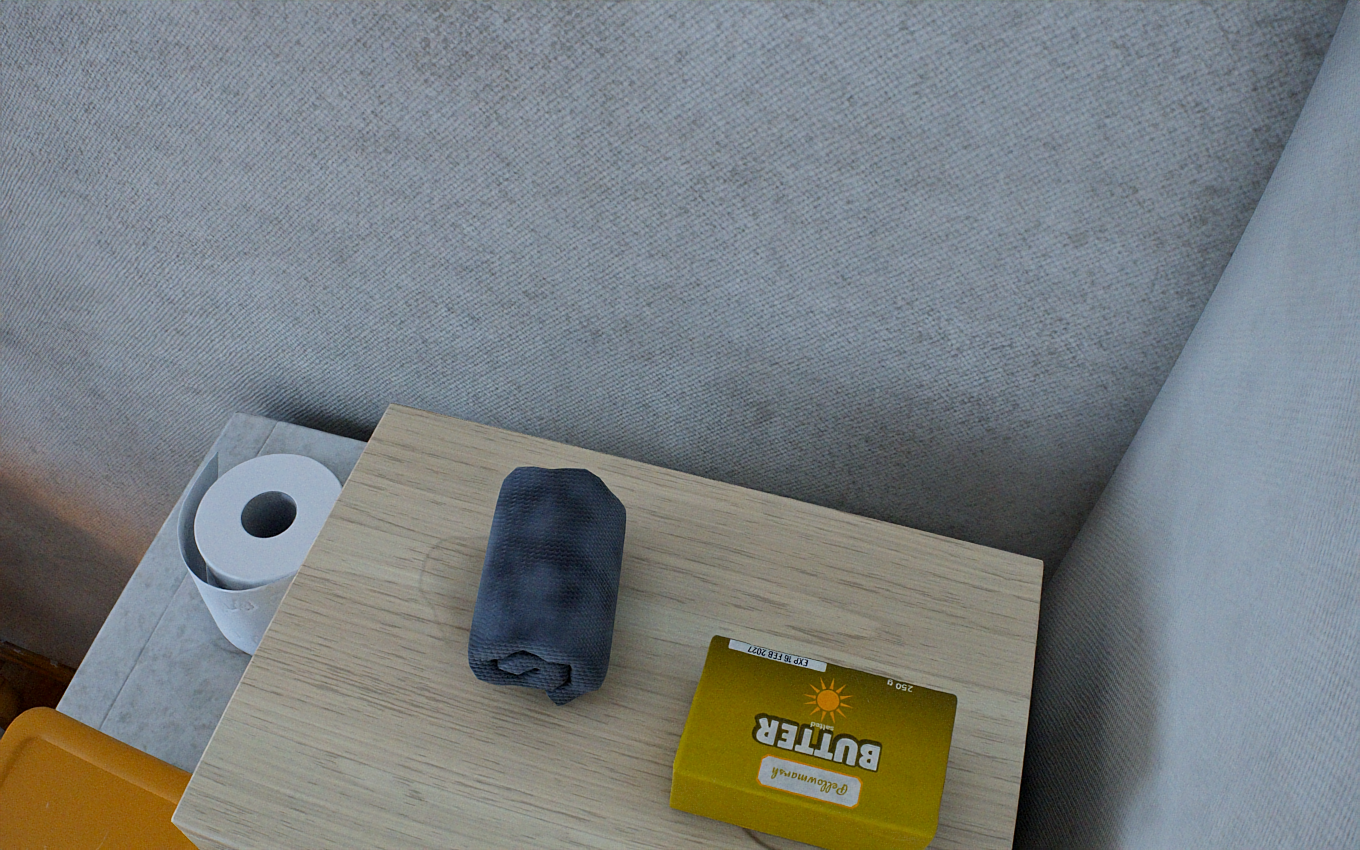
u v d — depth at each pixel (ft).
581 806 1.393
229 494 1.985
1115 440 1.884
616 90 1.607
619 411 2.213
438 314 2.128
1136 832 1.358
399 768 1.413
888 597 1.596
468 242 1.949
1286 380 1.220
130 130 1.932
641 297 1.943
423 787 1.399
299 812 1.369
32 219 2.229
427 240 1.972
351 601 1.561
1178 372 1.678
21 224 2.254
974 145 1.509
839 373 1.956
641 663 1.520
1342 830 0.834
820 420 2.068
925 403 1.953
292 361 2.386
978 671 1.526
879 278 1.757
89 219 2.178
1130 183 1.475
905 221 1.652
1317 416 1.108
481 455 1.727
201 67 1.766
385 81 1.702
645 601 1.580
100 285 2.358
